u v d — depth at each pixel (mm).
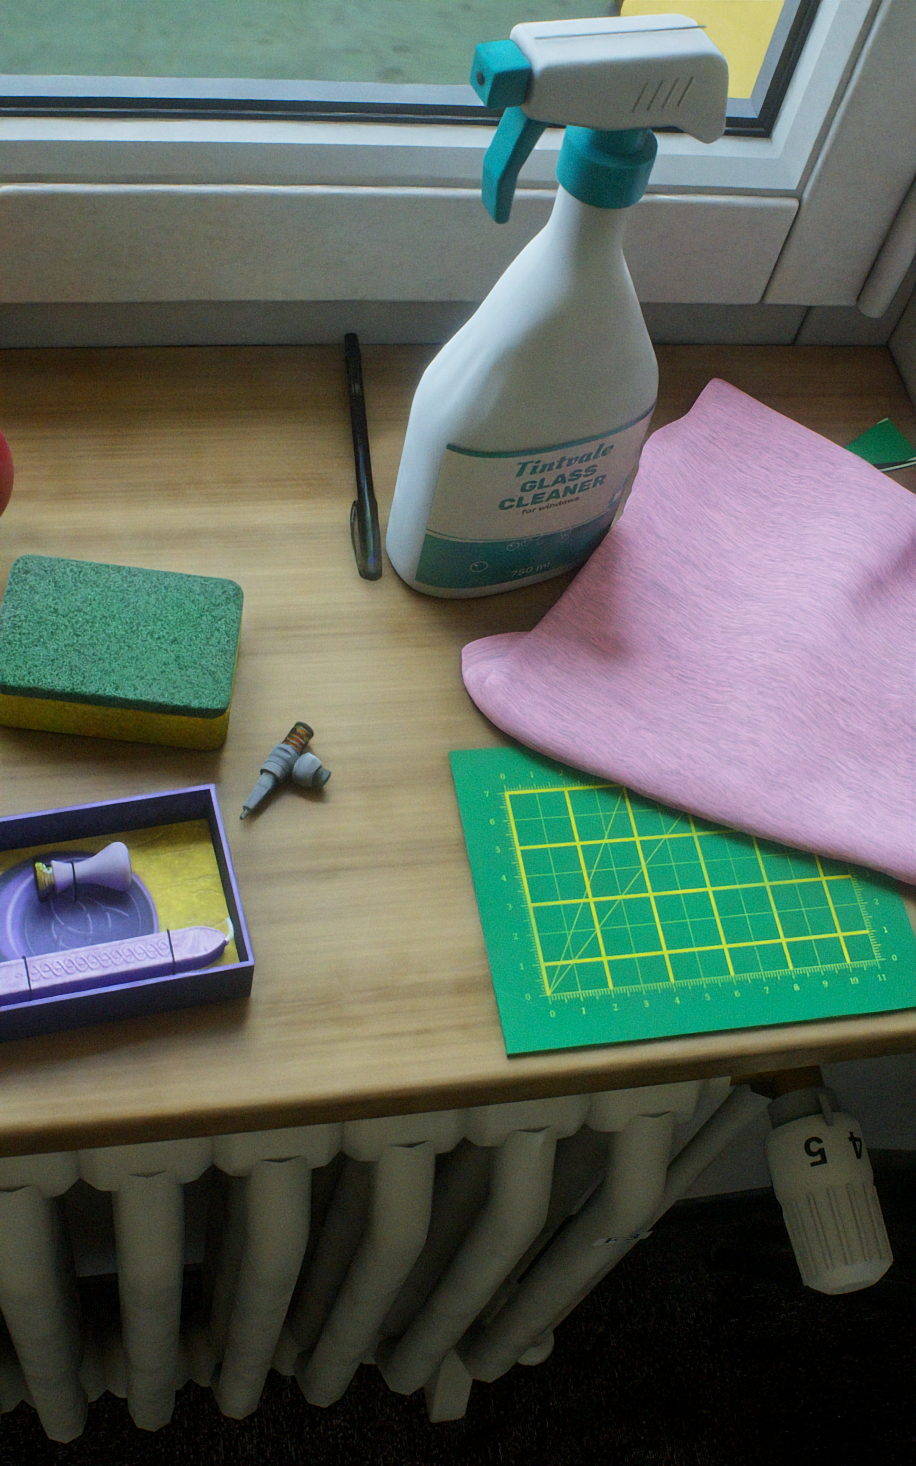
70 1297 971
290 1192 742
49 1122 568
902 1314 1432
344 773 665
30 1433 1256
